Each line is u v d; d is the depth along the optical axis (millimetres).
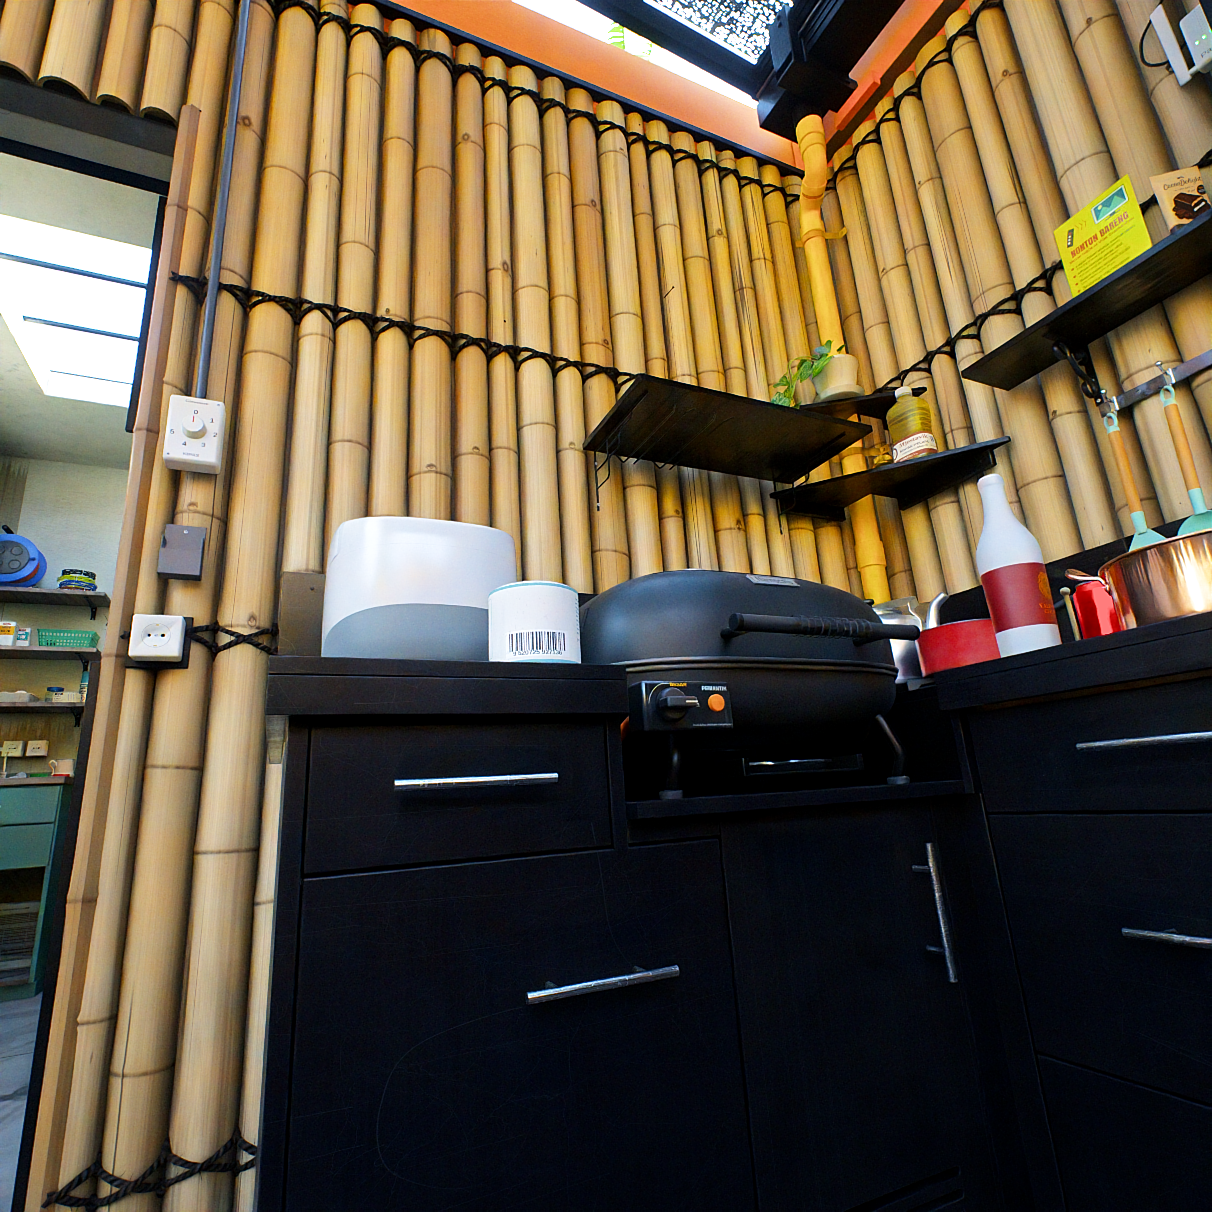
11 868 2751
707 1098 705
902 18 1957
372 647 856
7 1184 1271
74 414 3213
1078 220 1405
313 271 1470
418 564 881
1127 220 1318
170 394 1279
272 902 1124
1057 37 1579
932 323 1834
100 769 1072
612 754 766
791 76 2029
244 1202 1012
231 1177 1026
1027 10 1635
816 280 2105
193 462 1213
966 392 1729
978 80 1758
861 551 1863
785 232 2185
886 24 1953
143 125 1453
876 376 1997
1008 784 899
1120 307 1340
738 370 1930
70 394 3097
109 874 1048
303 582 1246
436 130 1708
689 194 2049
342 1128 572
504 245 1707
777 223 2187
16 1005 2606
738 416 1515
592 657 953
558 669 740
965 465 1681
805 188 2114
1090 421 1479
